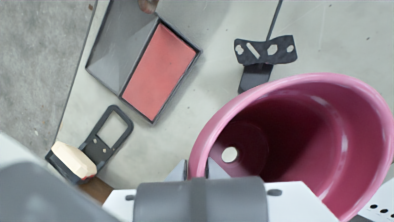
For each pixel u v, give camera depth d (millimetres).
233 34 349
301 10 322
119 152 482
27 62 1264
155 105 408
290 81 203
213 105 390
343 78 202
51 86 1269
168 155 449
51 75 1244
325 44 326
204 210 96
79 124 488
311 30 325
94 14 400
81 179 402
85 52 428
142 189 116
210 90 384
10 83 1350
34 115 1379
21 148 51
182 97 401
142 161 472
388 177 341
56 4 1106
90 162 462
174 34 362
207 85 382
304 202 118
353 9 310
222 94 380
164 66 380
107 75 427
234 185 105
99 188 498
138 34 386
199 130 412
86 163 416
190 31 364
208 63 371
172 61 374
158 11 369
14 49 1261
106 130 472
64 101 1276
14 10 1183
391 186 339
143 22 378
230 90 375
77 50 1149
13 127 1468
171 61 375
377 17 307
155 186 116
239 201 100
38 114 1367
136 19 380
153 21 373
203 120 404
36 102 1340
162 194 111
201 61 373
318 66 335
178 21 365
